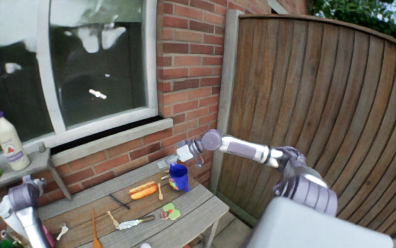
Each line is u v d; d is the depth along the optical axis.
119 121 0.821
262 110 0.996
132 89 2.150
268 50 0.824
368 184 0.506
